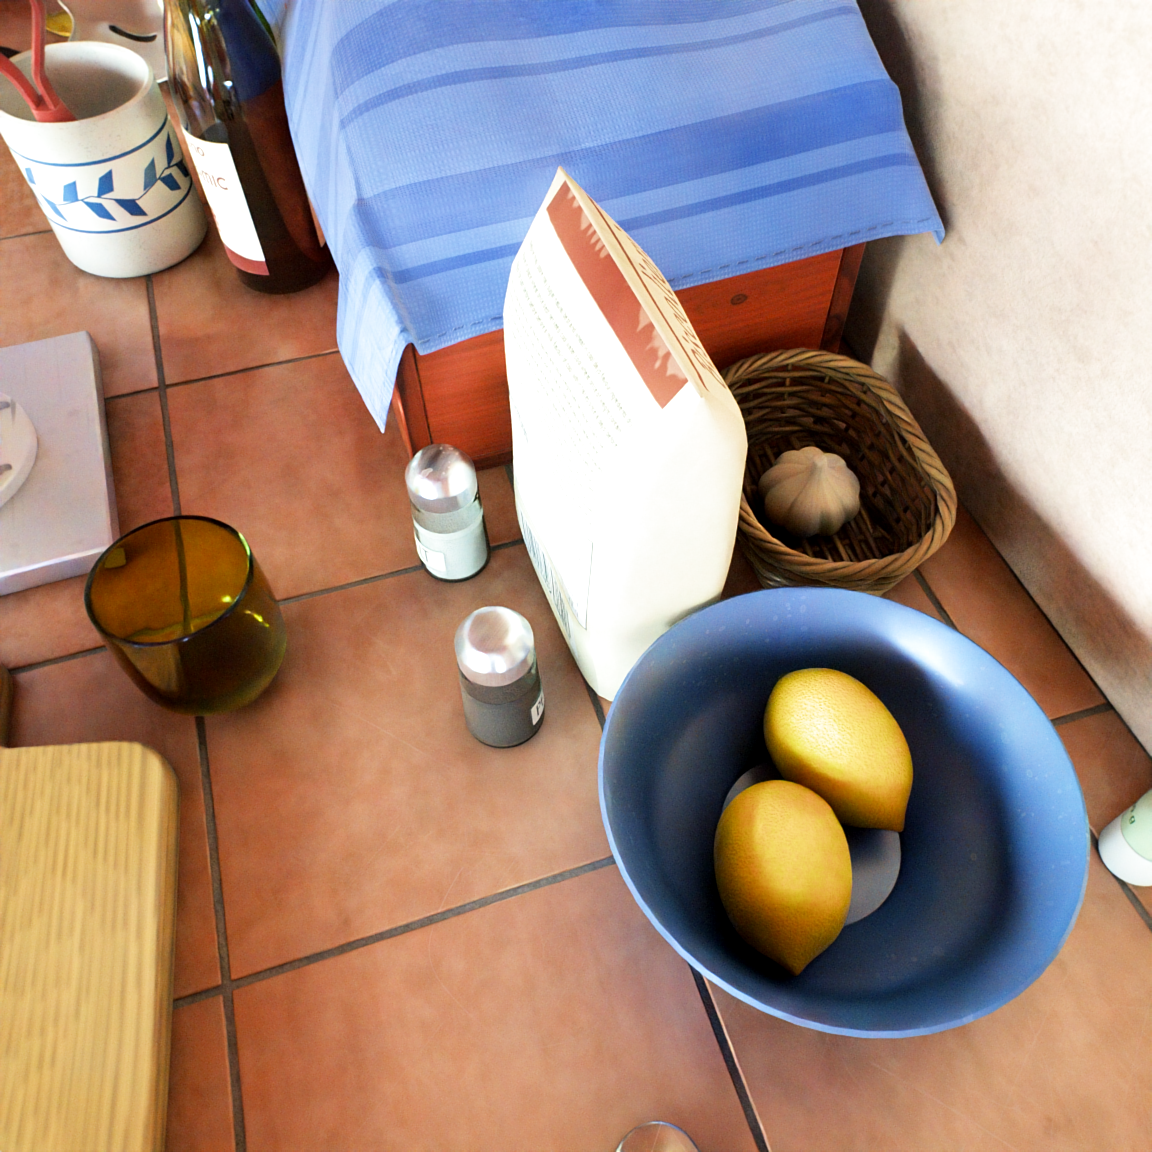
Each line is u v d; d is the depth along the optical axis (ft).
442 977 1.475
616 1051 1.413
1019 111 1.578
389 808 1.629
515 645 1.492
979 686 1.522
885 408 1.908
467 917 1.524
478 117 1.587
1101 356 1.538
